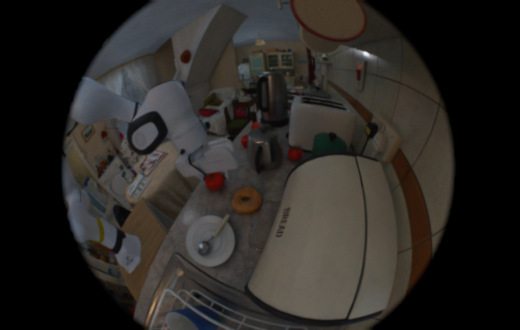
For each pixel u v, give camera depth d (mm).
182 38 1024
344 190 165
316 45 127
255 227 243
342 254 100
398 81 96
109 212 1201
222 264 225
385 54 92
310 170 244
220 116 2246
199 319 67
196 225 287
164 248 241
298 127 407
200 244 248
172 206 750
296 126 409
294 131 429
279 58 3631
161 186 657
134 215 401
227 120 2394
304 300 74
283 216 221
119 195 1120
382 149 193
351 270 78
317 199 182
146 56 1085
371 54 160
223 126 2360
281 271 127
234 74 2224
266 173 418
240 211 310
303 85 4394
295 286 96
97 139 765
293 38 2720
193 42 1105
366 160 191
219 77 2358
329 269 94
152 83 1577
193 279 185
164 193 694
